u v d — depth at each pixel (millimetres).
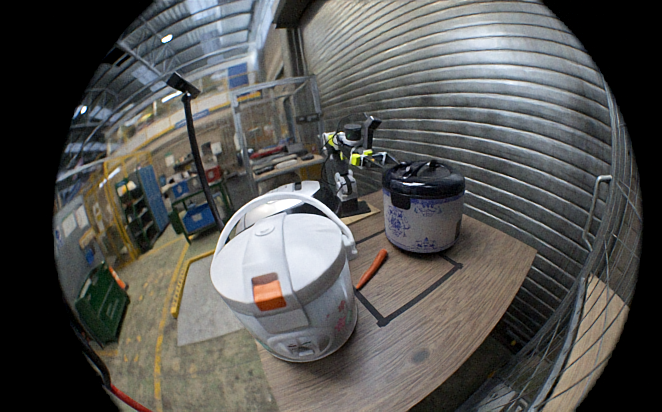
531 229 627
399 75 986
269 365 348
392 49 899
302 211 539
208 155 4888
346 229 390
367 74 1224
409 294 493
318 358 336
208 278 1787
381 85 1164
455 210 513
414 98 985
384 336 397
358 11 871
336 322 326
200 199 4853
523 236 677
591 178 260
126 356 603
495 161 712
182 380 726
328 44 1426
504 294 400
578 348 85
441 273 533
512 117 532
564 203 428
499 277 456
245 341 1169
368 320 444
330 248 312
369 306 482
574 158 321
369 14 824
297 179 1977
